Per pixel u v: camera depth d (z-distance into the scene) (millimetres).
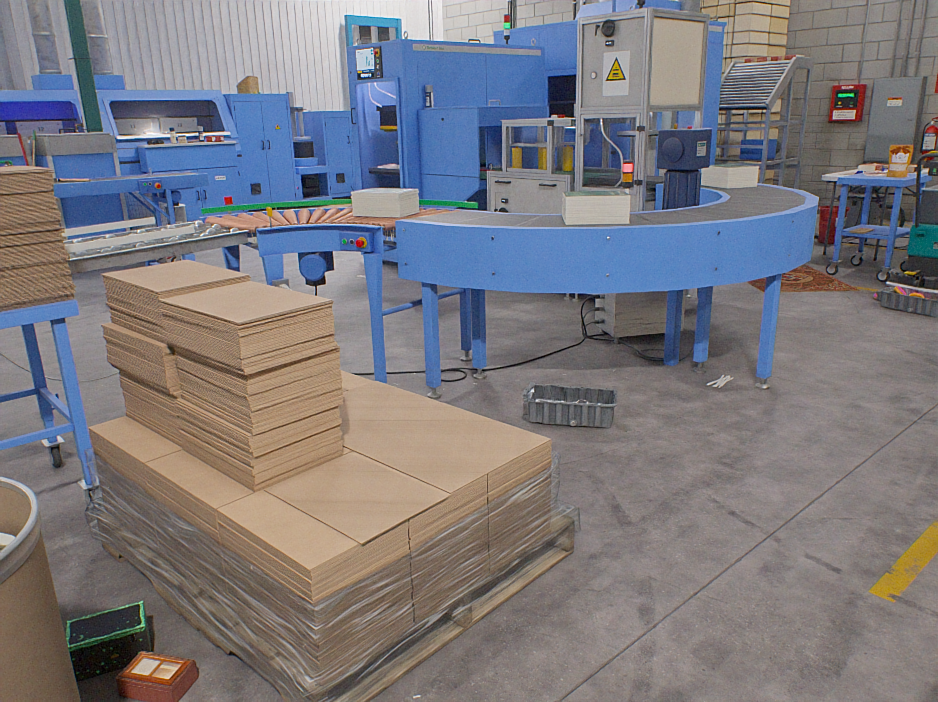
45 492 2903
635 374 4014
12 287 2386
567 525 2351
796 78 9437
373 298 3659
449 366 4221
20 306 2416
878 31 8640
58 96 9051
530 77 7183
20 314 2395
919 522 2533
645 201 4991
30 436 2523
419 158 6502
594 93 5039
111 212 7557
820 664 1905
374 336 3728
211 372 1983
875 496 2708
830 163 9366
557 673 1899
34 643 1263
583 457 3073
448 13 13754
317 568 1623
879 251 7127
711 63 7744
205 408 2066
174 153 9509
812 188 9600
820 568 2298
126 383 2398
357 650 1766
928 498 2684
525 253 3235
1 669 1193
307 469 2056
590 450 3134
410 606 1880
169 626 2115
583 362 4227
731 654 1948
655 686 1847
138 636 1950
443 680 1886
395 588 1824
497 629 2066
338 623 1703
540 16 12204
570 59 7397
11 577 1206
